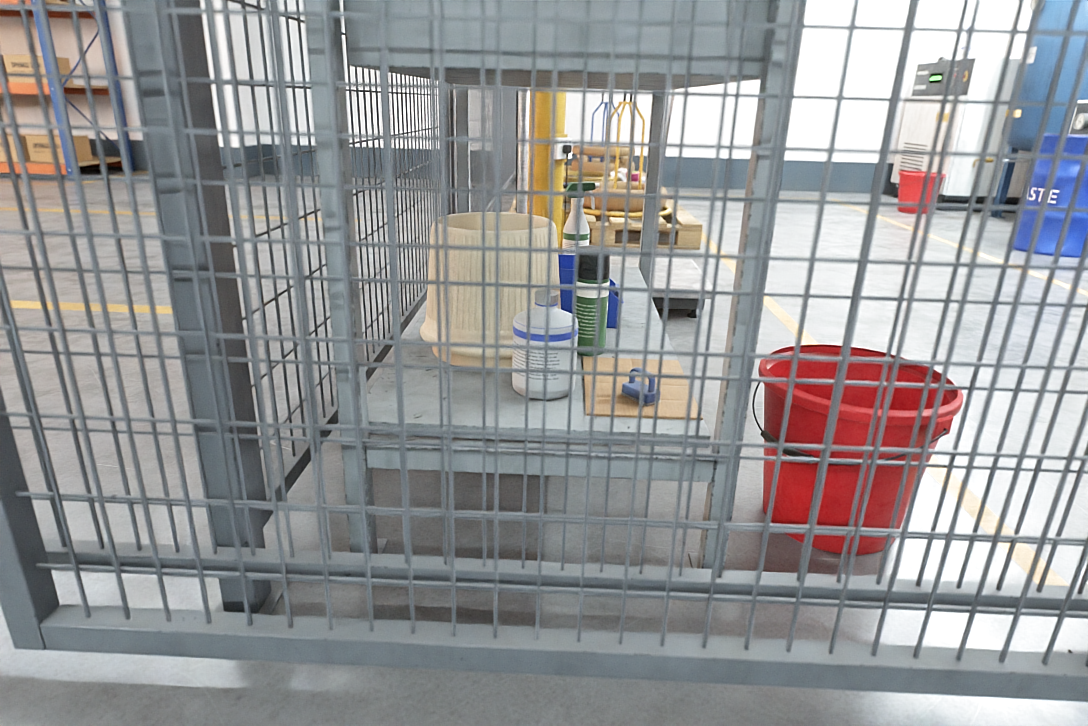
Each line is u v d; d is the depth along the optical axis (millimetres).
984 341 751
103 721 803
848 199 5701
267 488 1043
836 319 2424
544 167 3040
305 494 1270
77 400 735
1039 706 859
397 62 844
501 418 1040
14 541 786
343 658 829
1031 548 1173
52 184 5245
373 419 1025
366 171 6234
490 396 1116
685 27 818
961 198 5133
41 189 4972
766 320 2390
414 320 2282
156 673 871
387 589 1031
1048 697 809
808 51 5749
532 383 1097
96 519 880
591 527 1196
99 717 808
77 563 816
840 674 808
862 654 818
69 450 1401
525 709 834
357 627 838
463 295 1176
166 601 829
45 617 839
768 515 753
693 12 648
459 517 862
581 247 1271
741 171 6110
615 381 784
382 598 1012
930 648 831
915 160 5544
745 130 5987
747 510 1260
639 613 997
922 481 1376
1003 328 2376
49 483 864
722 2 807
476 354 1185
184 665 884
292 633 826
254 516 943
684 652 814
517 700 847
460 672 886
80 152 5745
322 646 823
